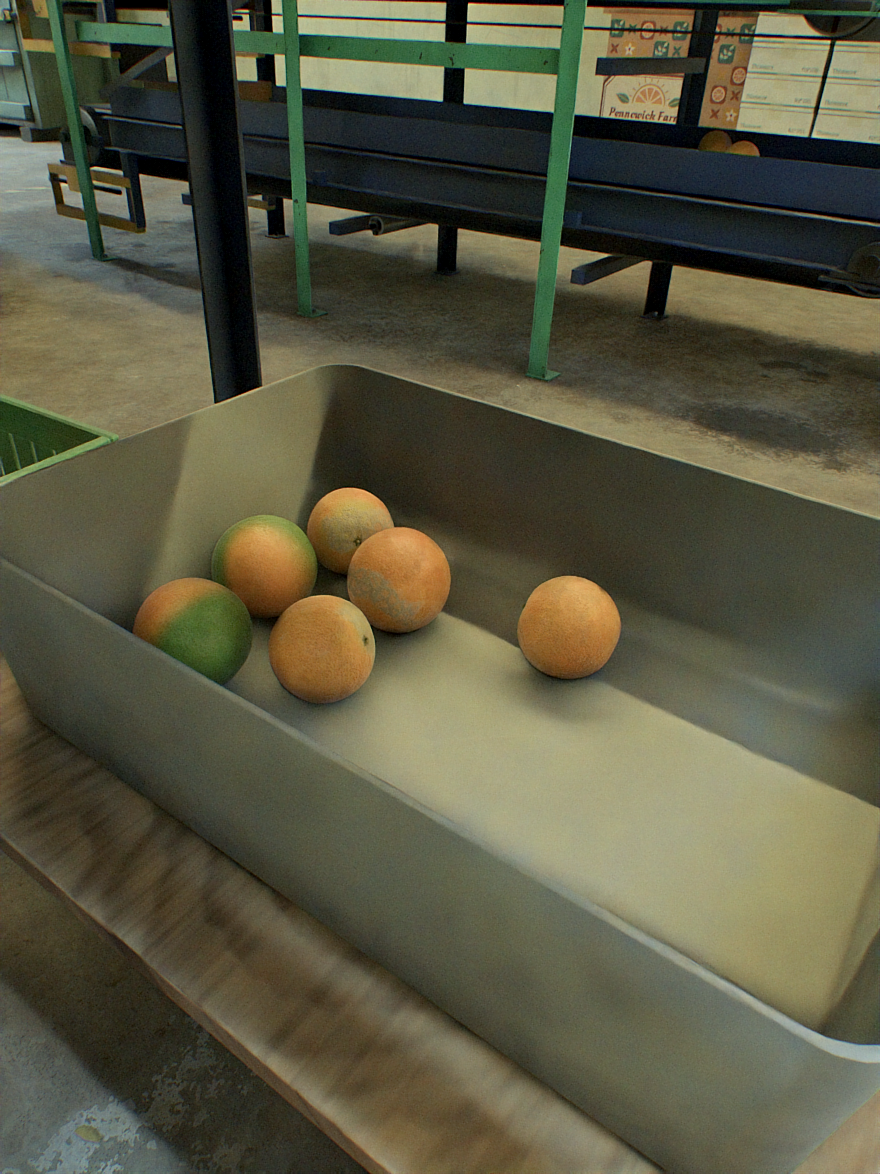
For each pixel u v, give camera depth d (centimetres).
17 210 329.7
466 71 405.2
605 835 45.8
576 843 45.3
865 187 148.9
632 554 59.0
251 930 40.8
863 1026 30.3
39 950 71.5
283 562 57.6
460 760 50.1
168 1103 61.8
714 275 283.1
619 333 224.4
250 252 76.5
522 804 47.4
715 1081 27.0
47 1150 59.0
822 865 44.7
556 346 213.2
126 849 44.5
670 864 44.4
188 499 59.5
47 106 487.0
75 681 43.9
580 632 52.9
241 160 72.2
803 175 153.7
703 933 41.0
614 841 45.5
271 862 40.5
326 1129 34.7
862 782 49.8
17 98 488.8
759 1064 25.1
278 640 51.0
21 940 72.2
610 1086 31.5
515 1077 35.6
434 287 256.6
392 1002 38.1
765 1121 26.7
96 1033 65.9
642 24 329.0
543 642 53.6
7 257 267.6
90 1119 60.7
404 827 30.7
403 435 67.1
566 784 48.8
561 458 59.5
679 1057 27.6
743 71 316.7
